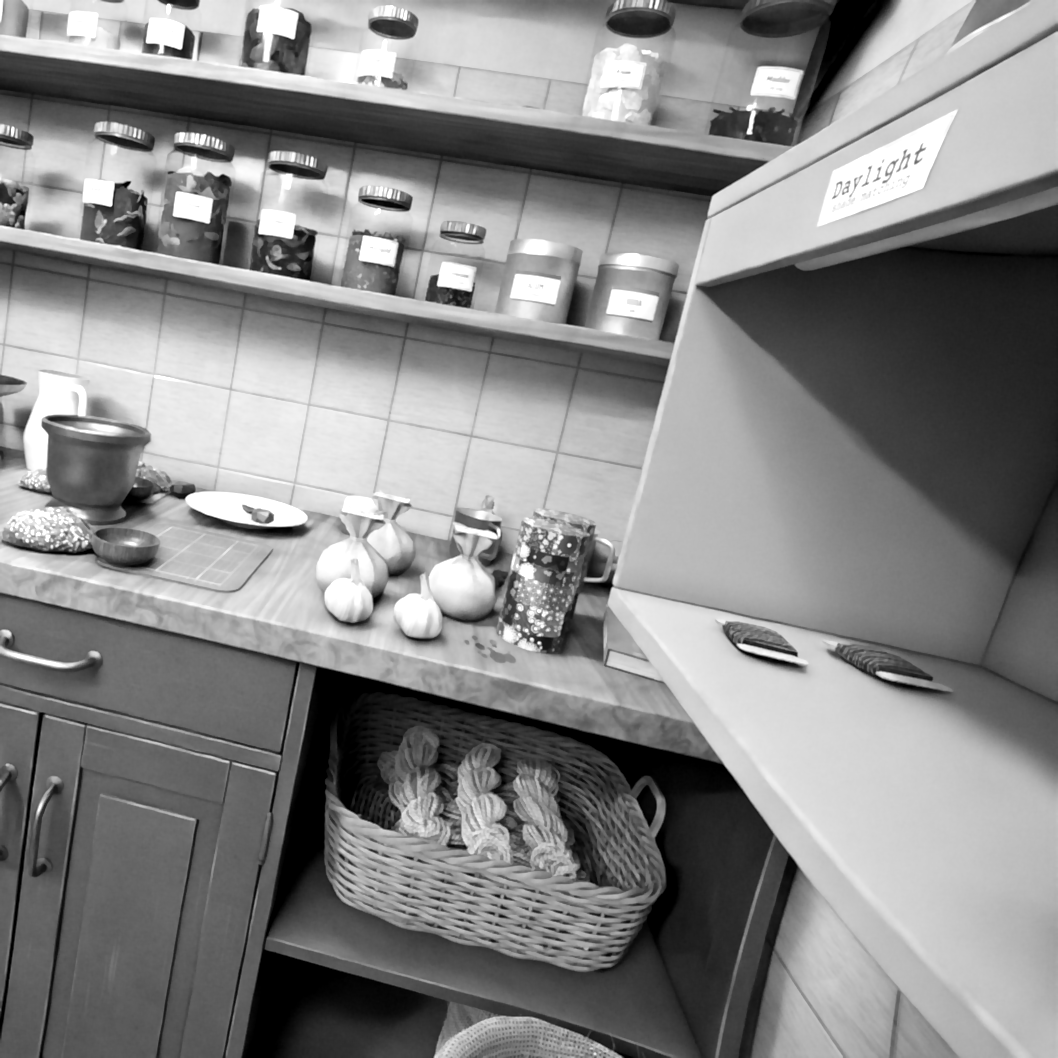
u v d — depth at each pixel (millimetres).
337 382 1398
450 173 1318
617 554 1224
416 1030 1267
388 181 1335
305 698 862
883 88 1018
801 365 626
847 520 637
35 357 1478
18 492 1174
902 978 273
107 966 954
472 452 1379
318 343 1393
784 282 619
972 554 627
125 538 967
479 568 959
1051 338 600
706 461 647
